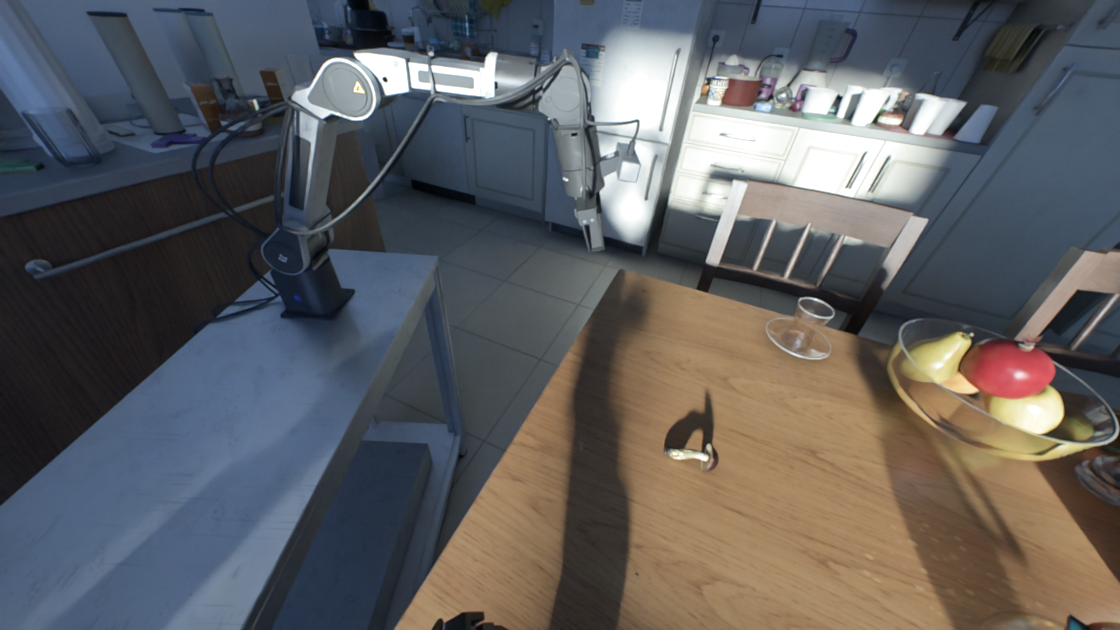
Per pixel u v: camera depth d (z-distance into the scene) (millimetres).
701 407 587
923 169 1671
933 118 1579
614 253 2466
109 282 831
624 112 1963
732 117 1857
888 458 538
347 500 918
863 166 1751
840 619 386
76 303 795
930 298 1929
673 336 714
